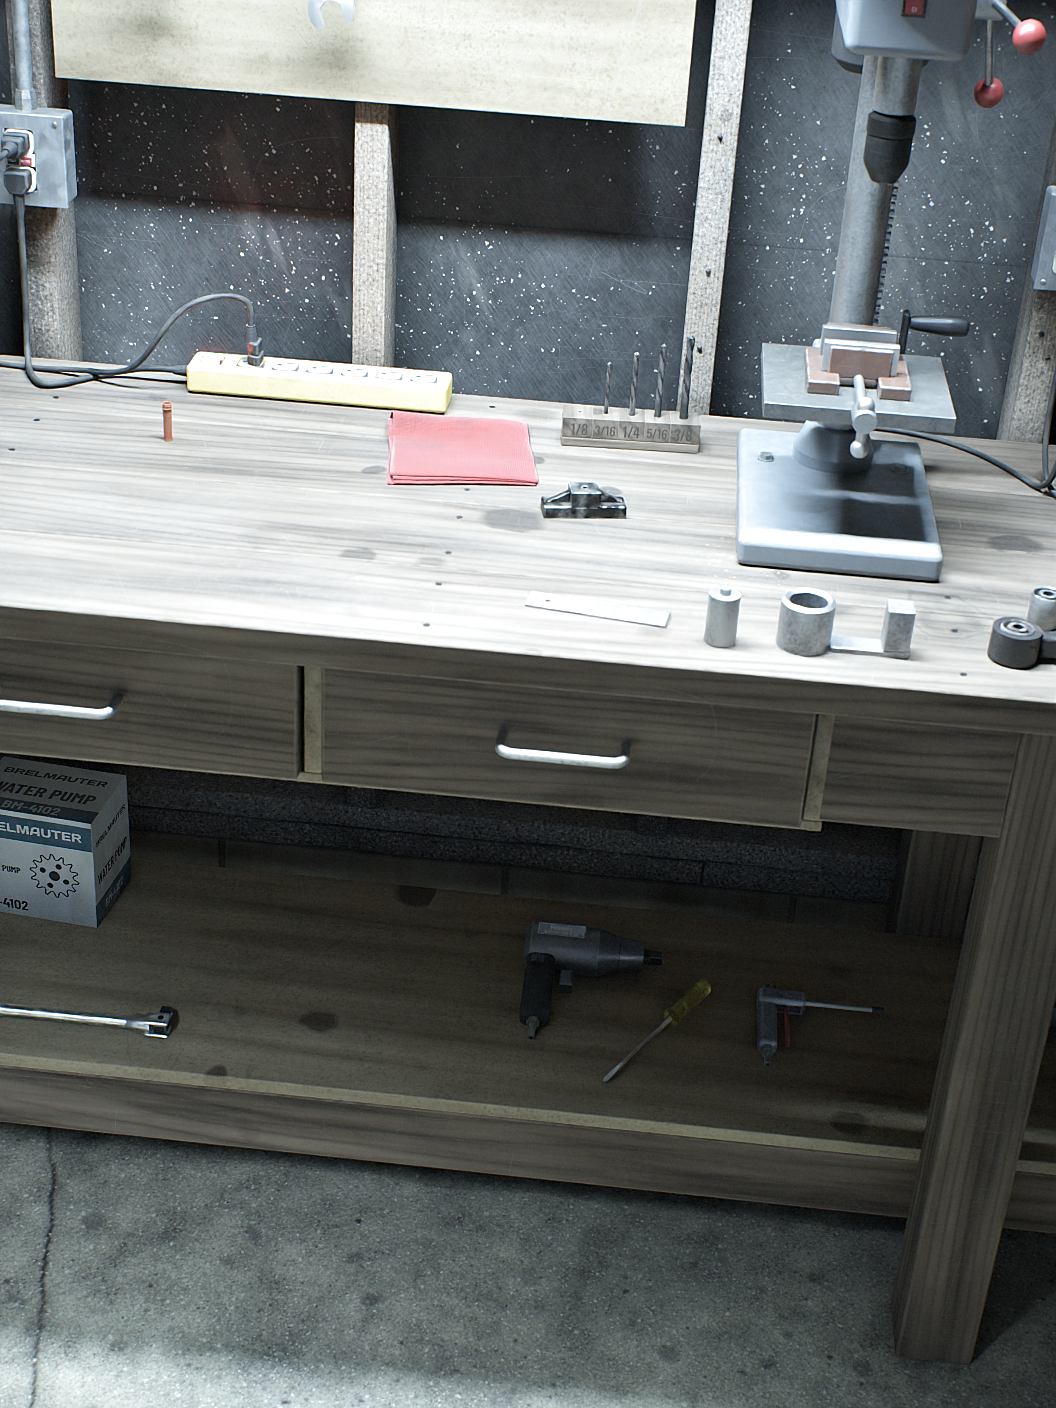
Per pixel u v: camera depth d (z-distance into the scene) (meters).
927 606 2.000
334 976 2.493
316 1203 2.482
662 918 2.640
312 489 2.168
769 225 2.423
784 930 2.632
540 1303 2.359
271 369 2.392
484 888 2.830
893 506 2.134
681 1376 2.275
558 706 1.915
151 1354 2.260
